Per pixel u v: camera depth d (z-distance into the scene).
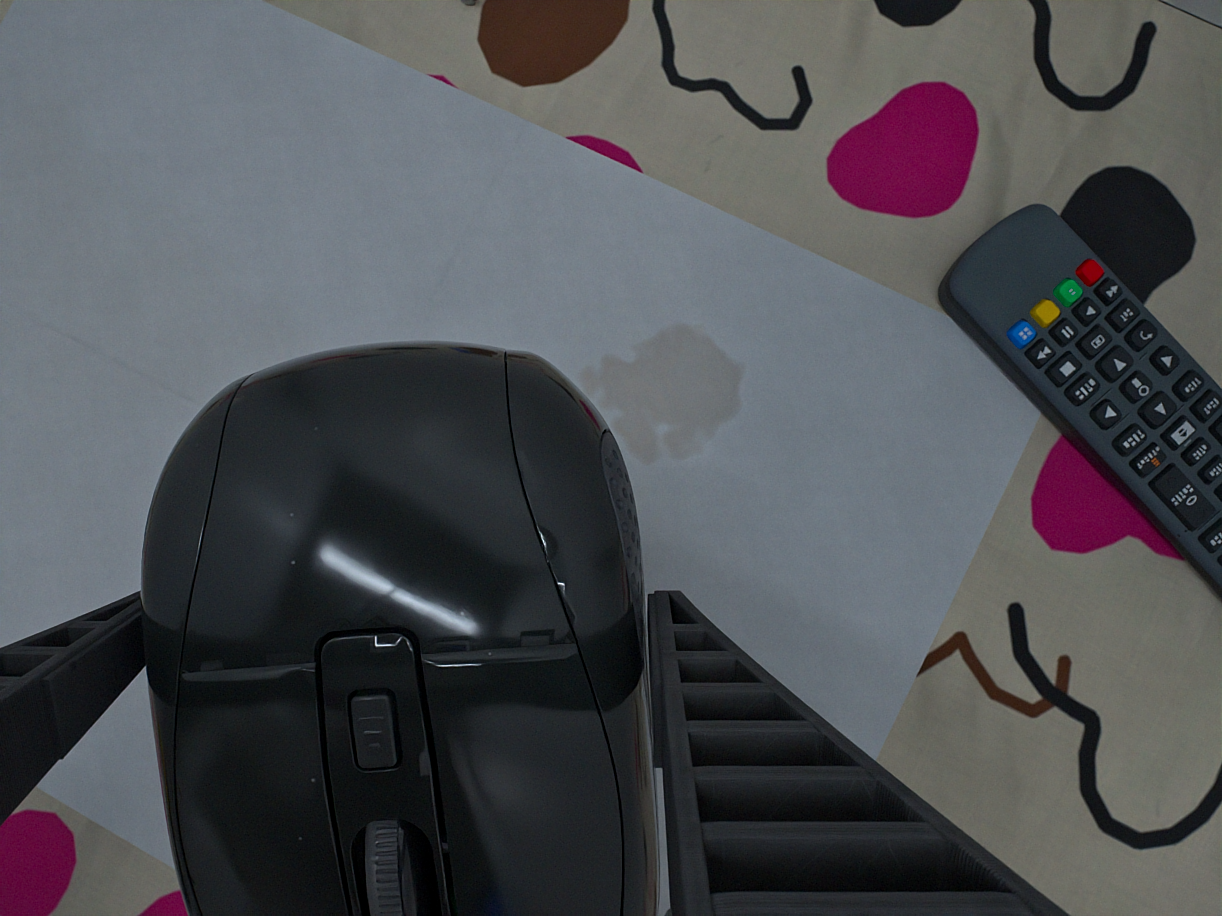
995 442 0.322
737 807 0.090
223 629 0.121
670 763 0.093
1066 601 0.316
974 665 0.316
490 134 0.344
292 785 0.121
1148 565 0.315
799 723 0.100
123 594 0.336
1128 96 0.330
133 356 0.344
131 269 0.348
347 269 0.342
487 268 0.339
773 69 0.339
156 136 0.352
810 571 0.322
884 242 0.331
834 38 0.339
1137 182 0.327
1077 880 0.307
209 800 0.124
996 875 0.073
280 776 0.121
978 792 0.312
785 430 0.327
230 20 0.354
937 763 0.313
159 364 0.343
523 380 0.131
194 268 0.346
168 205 0.349
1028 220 0.309
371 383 0.127
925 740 0.314
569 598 0.123
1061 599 0.316
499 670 0.120
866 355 0.327
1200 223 0.325
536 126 0.343
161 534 0.126
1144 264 0.324
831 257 0.332
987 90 0.334
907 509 0.322
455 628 0.119
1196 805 0.307
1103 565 0.316
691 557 0.325
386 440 0.123
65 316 0.347
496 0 0.349
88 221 0.350
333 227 0.344
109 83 0.355
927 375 0.325
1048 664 0.314
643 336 0.333
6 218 0.353
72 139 0.354
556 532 0.123
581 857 0.126
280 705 0.119
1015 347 0.307
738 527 0.325
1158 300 0.323
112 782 0.330
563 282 0.337
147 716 0.331
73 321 0.347
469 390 0.127
